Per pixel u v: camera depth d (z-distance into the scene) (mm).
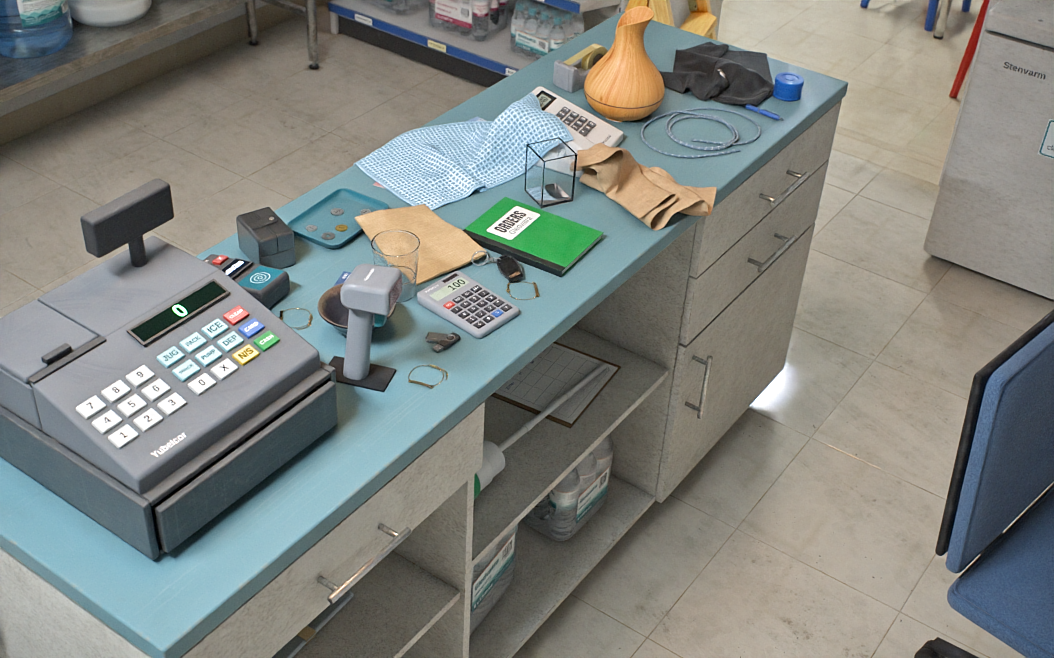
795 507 3034
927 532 2986
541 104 2547
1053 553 2303
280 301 2091
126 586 1596
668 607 2771
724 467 3135
